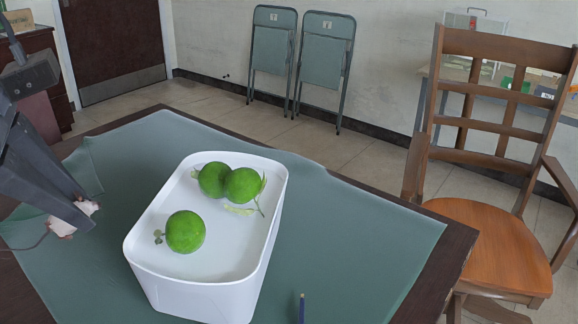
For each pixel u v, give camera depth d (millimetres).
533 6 1712
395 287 594
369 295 581
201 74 3707
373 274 620
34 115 1231
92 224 348
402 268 631
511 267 1013
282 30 2769
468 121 1295
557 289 1453
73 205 327
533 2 1704
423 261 644
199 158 670
